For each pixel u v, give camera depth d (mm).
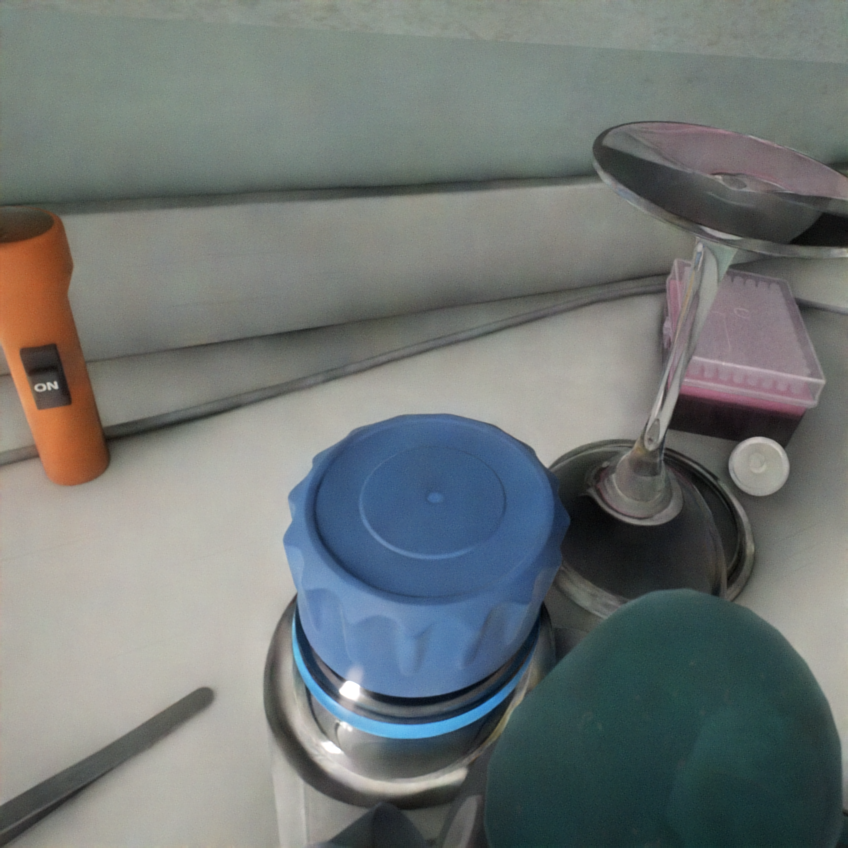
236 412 376
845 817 80
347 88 394
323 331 448
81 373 299
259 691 263
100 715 246
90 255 354
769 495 403
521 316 495
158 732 242
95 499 317
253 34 355
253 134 382
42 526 301
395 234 440
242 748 246
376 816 54
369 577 120
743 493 400
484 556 128
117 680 257
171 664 265
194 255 382
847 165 663
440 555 125
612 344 499
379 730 134
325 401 396
